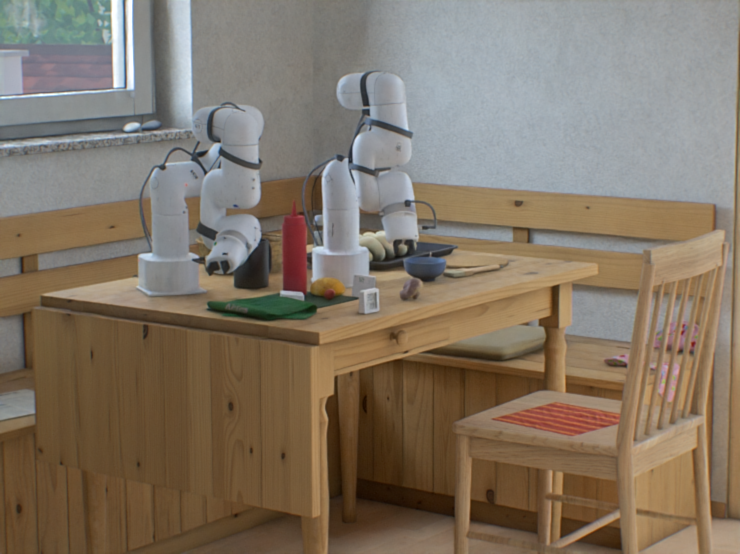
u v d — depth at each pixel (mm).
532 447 4022
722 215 4869
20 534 4173
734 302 4884
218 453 3775
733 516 4965
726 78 4813
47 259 4794
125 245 5024
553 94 5126
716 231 4096
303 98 5592
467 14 5261
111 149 4948
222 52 5275
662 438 4016
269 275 4324
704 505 4214
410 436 5000
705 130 4867
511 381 4783
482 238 5326
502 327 4280
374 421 5067
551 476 4457
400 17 5399
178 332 3799
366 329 3738
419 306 3899
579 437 3985
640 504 4658
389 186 4023
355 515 4942
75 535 4316
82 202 4878
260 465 3711
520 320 4342
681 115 4903
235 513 4839
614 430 4046
